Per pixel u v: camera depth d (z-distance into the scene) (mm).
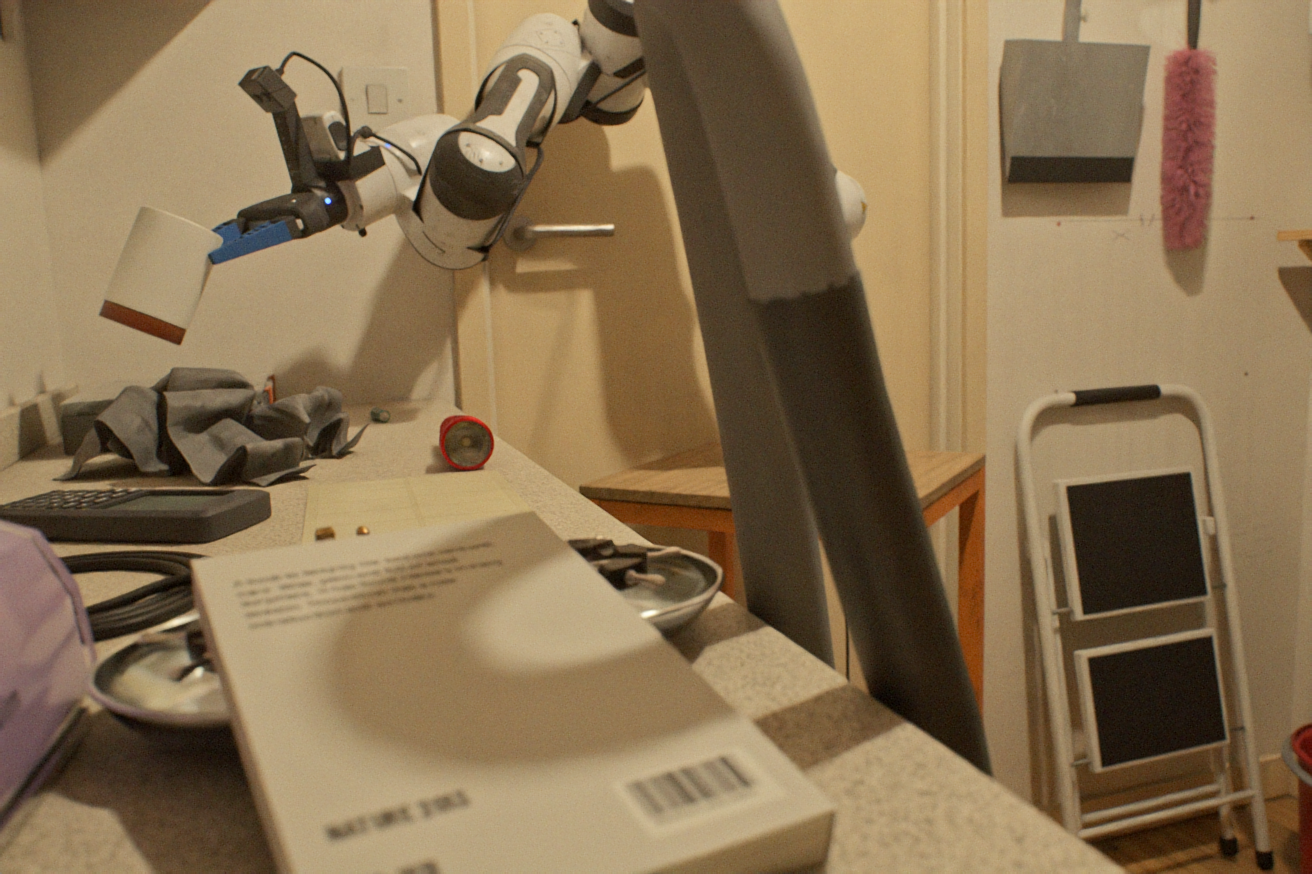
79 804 327
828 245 348
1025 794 1933
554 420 1641
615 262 1640
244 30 1374
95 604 514
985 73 1704
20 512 694
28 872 289
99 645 479
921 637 378
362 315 1466
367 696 305
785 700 390
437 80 1457
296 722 291
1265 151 1921
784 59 348
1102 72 1708
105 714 399
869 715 374
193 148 1373
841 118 1728
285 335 1437
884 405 365
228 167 1389
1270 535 2042
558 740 293
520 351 1611
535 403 1629
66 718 366
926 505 1236
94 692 349
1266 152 1922
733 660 433
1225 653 2044
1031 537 1783
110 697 372
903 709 387
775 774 287
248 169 1397
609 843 257
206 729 333
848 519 369
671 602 492
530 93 1234
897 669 382
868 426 360
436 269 1489
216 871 287
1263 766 2095
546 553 399
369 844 250
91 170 1339
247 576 365
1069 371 1846
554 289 1616
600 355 1651
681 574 501
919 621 377
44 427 1163
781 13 359
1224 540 1899
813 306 349
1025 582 1873
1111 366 1872
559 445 1649
